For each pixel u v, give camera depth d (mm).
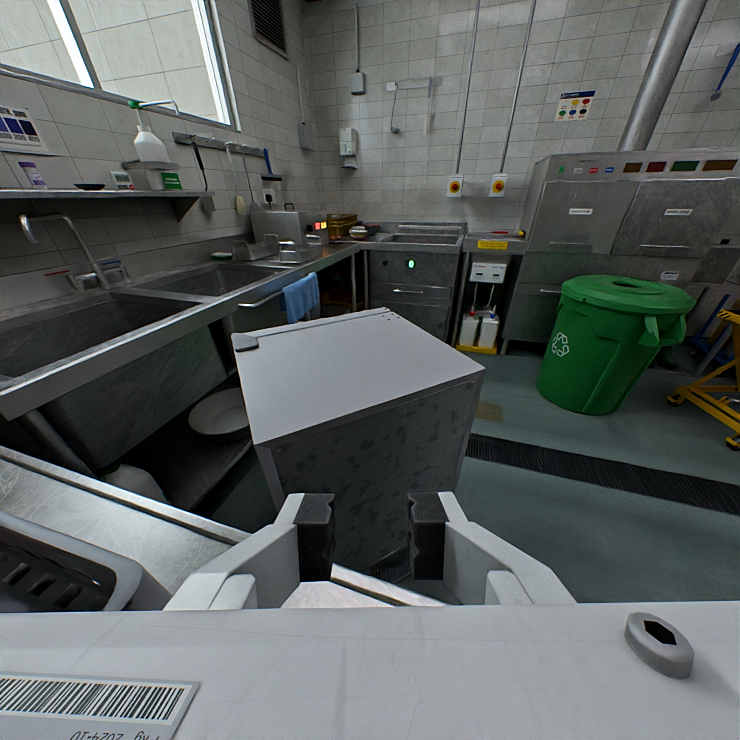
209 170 1622
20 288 988
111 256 1242
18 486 375
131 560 208
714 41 1672
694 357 2331
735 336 1548
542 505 1255
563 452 1510
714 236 1630
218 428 1401
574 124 2016
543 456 1489
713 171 1512
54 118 1015
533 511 1232
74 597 271
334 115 2400
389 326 801
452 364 620
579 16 1766
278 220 1789
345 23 2088
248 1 1674
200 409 1415
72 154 1074
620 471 1405
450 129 2227
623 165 1599
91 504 352
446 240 2542
